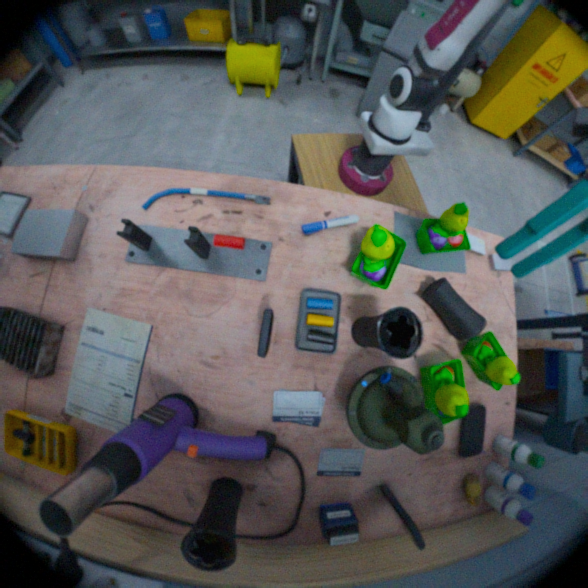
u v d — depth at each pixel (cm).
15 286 30.4
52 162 124.6
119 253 35.3
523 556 21.3
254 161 146.2
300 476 31.6
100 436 28.1
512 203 180.5
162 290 35.2
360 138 66.7
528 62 115.4
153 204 38.2
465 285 43.9
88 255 34.3
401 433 21.7
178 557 21.8
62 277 32.6
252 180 42.1
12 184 34.1
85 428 27.9
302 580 21.5
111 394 30.1
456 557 23.8
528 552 21.7
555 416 46.8
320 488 31.5
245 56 128.1
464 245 41.4
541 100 138.1
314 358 36.4
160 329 33.8
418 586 20.6
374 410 27.3
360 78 188.2
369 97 148.8
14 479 22.1
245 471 30.7
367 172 55.9
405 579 22.1
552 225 13.3
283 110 161.7
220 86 160.5
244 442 28.1
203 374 33.3
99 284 33.6
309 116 163.7
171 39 142.8
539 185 199.9
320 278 39.5
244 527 28.2
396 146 44.8
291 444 32.7
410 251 43.4
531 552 21.5
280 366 35.3
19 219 32.6
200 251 32.9
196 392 32.5
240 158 145.3
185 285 35.9
